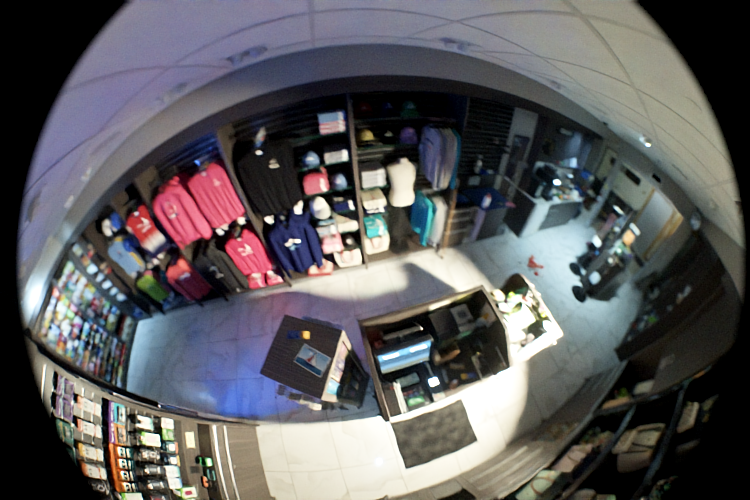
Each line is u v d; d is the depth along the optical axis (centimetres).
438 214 254.9
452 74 129.6
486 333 133.2
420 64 120.0
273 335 247.0
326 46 93.3
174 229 155.6
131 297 192.8
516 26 30.2
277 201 192.5
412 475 138.6
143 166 93.2
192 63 34.6
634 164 186.9
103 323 128.0
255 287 280.9
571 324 232.1
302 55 94.9
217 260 214.2
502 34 43.4
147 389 151.4
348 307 276.0
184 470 49.6
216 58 44.8
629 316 212.0
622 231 215.8
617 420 54.5
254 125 154.2
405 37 80.5
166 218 143.8
